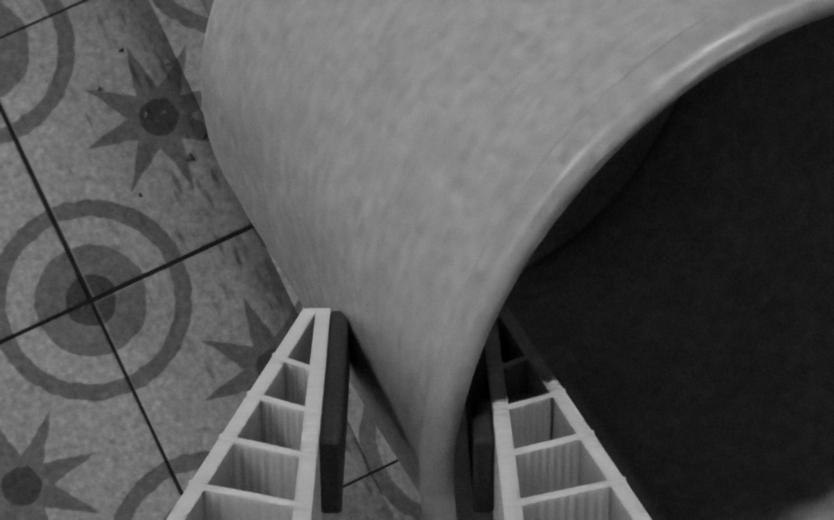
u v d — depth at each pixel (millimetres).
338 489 179
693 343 257
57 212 1337
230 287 1347
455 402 176
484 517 225
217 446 174
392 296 191
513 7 192
